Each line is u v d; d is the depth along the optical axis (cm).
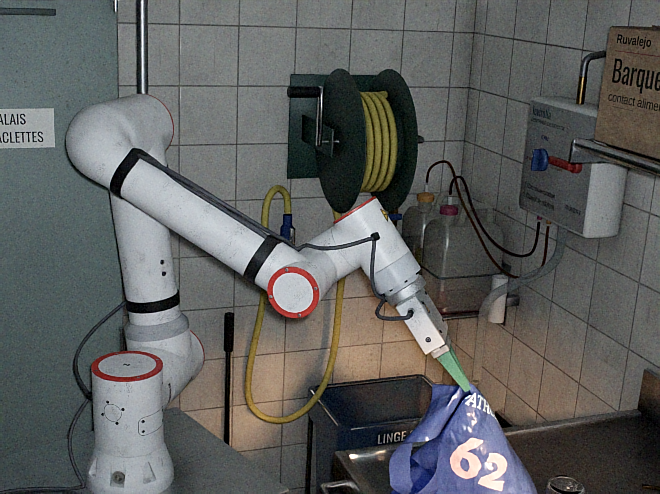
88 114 139.0
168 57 223.9
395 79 219.5
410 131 213.1
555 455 170.8
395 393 271.2
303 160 243.3
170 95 226.8
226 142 235.3
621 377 196.7
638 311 190.1
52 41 166.7
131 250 153.0
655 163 139.3
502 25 235.3
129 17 217.9
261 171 240.8
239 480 155.3
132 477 147.2
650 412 185.7
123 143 136.7
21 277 177.6
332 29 236.0
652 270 185.2
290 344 259.0
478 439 143.1
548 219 203.9
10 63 165.4
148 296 155.0
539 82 220.6
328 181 230.7
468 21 248.3
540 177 205.6
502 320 233.9
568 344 215.2
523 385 235.5
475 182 253.9
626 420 186.0
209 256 243.0
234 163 237.7
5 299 177.8
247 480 155.5
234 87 231.7
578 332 211.1
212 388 254.8
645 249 186.9
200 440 167.9
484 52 245.0
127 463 147.0
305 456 271.9
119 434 145.6
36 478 152.5
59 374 186.1
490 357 251.3
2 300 177.6
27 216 174.6
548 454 171.0
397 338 270.7
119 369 146.5
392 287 139.5
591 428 181.9
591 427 182.4
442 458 145.8
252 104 234.6
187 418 175.9
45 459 158.5
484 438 143.3
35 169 172.5
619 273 195.6
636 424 184.4
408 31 243.3
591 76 200.8
